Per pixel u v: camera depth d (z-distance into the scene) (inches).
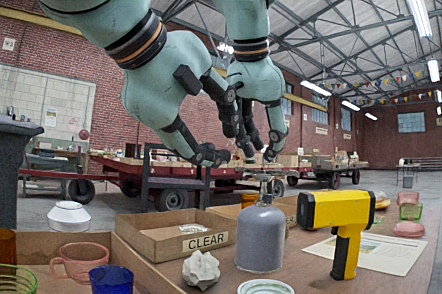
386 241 23.92
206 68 10.96
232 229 26.02
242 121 19.47
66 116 225.55
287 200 47.68
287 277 17.84
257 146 20.20
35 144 201.43
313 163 282.28
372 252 21.28
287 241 27.21
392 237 24.97
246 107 19.26
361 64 508.86
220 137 367.34
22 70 195.54
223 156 13.83
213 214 31.27
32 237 13.96
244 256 19.31
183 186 95.72
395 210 39.79
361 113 804.35
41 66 212.31
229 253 23.23
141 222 27.71
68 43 232.51
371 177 463.90
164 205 134.52
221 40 375.17
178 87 9.70
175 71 9.41
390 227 29.57
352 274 16.57
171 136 10.71
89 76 248.13
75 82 233.87
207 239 23.36
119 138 267.35
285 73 494.00
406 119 703.90
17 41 191.41
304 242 26.65
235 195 239.18
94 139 247.75
